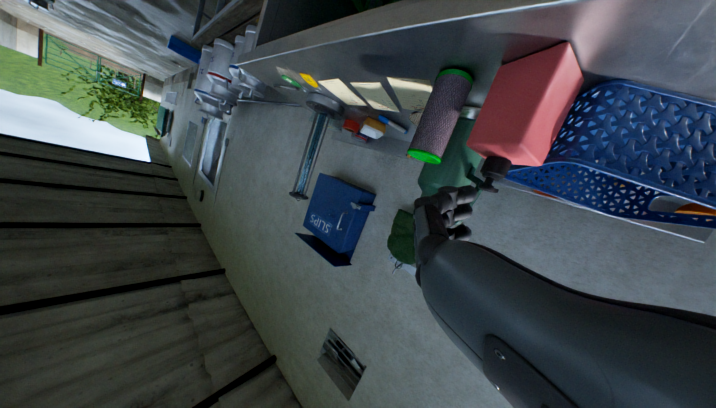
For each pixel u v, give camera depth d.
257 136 1.716
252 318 1.590
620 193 0.337
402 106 0.485
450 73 0.279
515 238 0.591
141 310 1.325
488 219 0.639
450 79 0.280
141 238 2.003
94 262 1.536
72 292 1.225
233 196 1.971
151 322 1.275
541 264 0.548
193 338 1.286
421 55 0.280
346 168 1.037
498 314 0.051
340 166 1.065
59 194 2.128
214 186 2.391
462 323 0.065
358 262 0.954
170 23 2.208
